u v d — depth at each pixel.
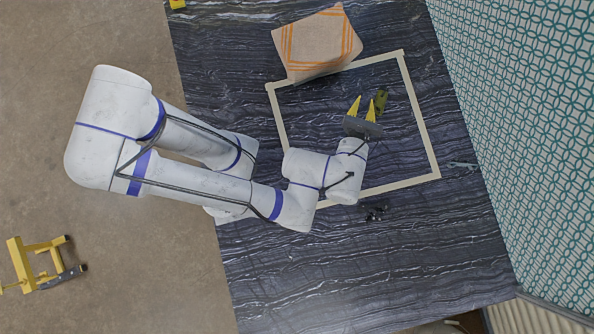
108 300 2.383
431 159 1.585
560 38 1.005
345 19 1.454
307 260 1.530
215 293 2.389
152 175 0.799
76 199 2.467
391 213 1.555
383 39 1.655
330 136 1.598
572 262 1.178
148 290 2.391
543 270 1.334
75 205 2.461
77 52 2.600
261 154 1.587
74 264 2.412
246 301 1.508
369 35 1.658
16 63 2.589
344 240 1.540
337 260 1.530
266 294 1.512
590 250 1.092
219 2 1.677
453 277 1.521
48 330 2.358
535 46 1.101
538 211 1.278
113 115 0.751
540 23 1.060
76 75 2.578
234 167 1.263
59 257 2.401
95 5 2.646
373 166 1.581
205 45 1.651
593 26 0.901
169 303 2.381
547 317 1.709
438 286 1.517
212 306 2.379
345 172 0.983
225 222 1.537
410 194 1.566
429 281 1.519
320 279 1.520
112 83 0.751
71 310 2.374
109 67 0.755
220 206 0.898
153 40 2.612
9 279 2.399
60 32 2.619
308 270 1.524
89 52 2.600
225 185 0.889
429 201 1.562
